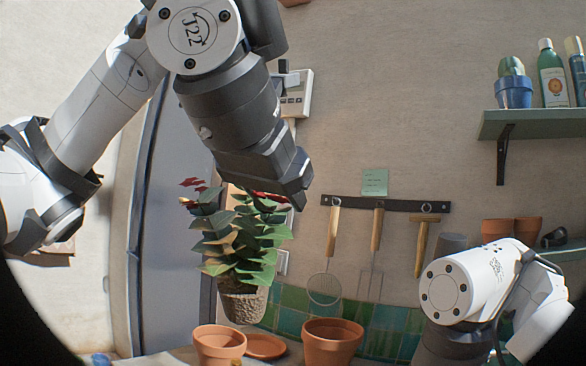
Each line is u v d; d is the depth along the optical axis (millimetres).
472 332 183
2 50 819
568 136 539
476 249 219
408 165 774
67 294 1030
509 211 600
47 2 1037
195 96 229
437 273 209
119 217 1370
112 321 1230
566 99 515
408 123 807
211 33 184
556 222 516
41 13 1015
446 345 187
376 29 938
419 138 780
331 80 965
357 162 847
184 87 233
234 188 1030
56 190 208
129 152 1455
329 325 679
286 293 814
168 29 171
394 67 872
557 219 517
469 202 664
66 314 971
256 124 260
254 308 371
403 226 731
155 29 168
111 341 1181
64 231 221
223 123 246
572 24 595
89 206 1314
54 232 190
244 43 250
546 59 567
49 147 203
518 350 125
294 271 835
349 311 710
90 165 240
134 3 1597
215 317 923
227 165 322
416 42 858
